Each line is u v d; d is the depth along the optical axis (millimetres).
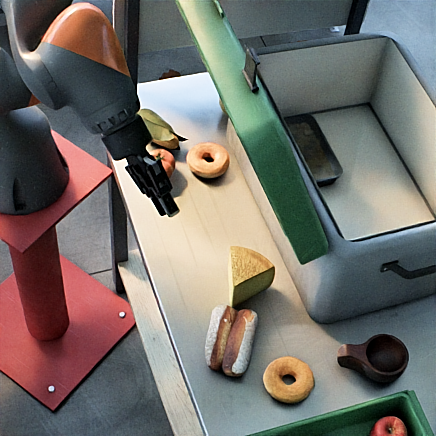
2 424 2437
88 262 2785
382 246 1676
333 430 1724
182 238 1890
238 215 1957
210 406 1705
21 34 1265
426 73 3632
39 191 1958
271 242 1940
